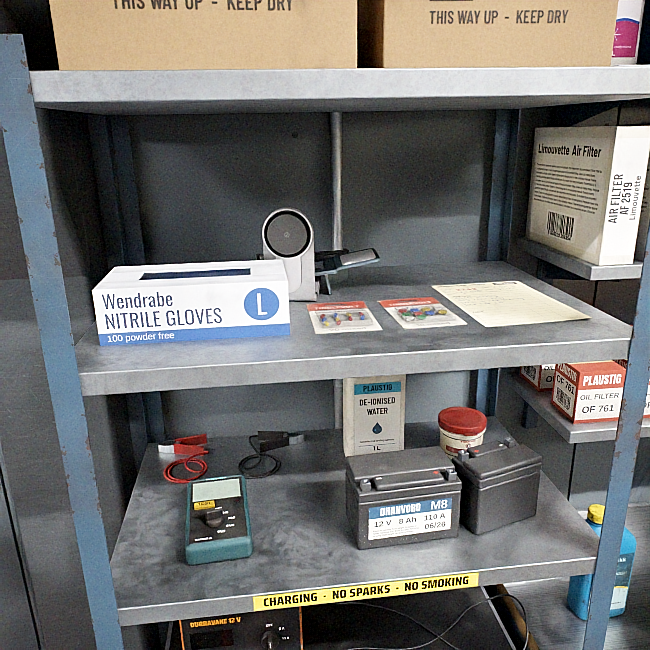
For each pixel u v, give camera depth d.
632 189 0.853
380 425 1.009
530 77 0.591
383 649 1.154
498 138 1.054
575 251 0.946
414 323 0.764
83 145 0.953
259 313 0.720
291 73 0.562
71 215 0.868
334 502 0.930
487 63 0.647
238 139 1.026
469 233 1.132
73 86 0.542
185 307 0.706
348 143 1.051
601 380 0.973
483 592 1.295
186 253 1.076
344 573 0.781
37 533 1.082
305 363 0.658
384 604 1.267
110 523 1.095
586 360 0.702
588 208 0.903
